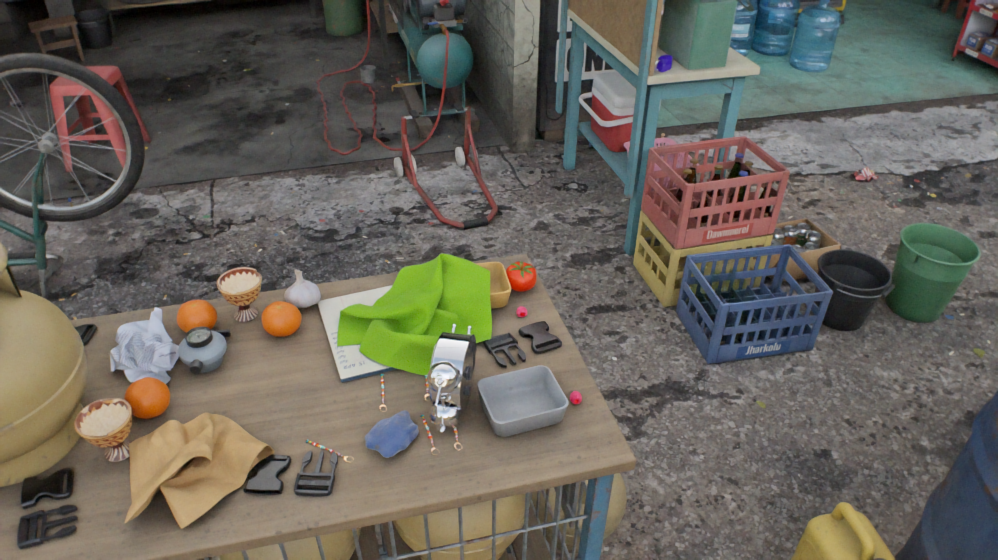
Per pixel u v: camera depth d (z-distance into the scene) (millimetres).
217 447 1025
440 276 1275
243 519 938
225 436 1034
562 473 1000
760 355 2577
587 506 1119
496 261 1406
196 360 1124
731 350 2533
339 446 1038
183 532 921
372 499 965
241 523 933
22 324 928
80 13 5255
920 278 2625
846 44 5327
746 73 2677
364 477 994
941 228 2735
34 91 4626
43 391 920
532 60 3585
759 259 2701
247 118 4241
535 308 1290
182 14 5922
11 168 3767
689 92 2709
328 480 990
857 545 1635
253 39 5383
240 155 3861
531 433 1058
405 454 1027
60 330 968
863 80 4746
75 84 3503
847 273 2783
